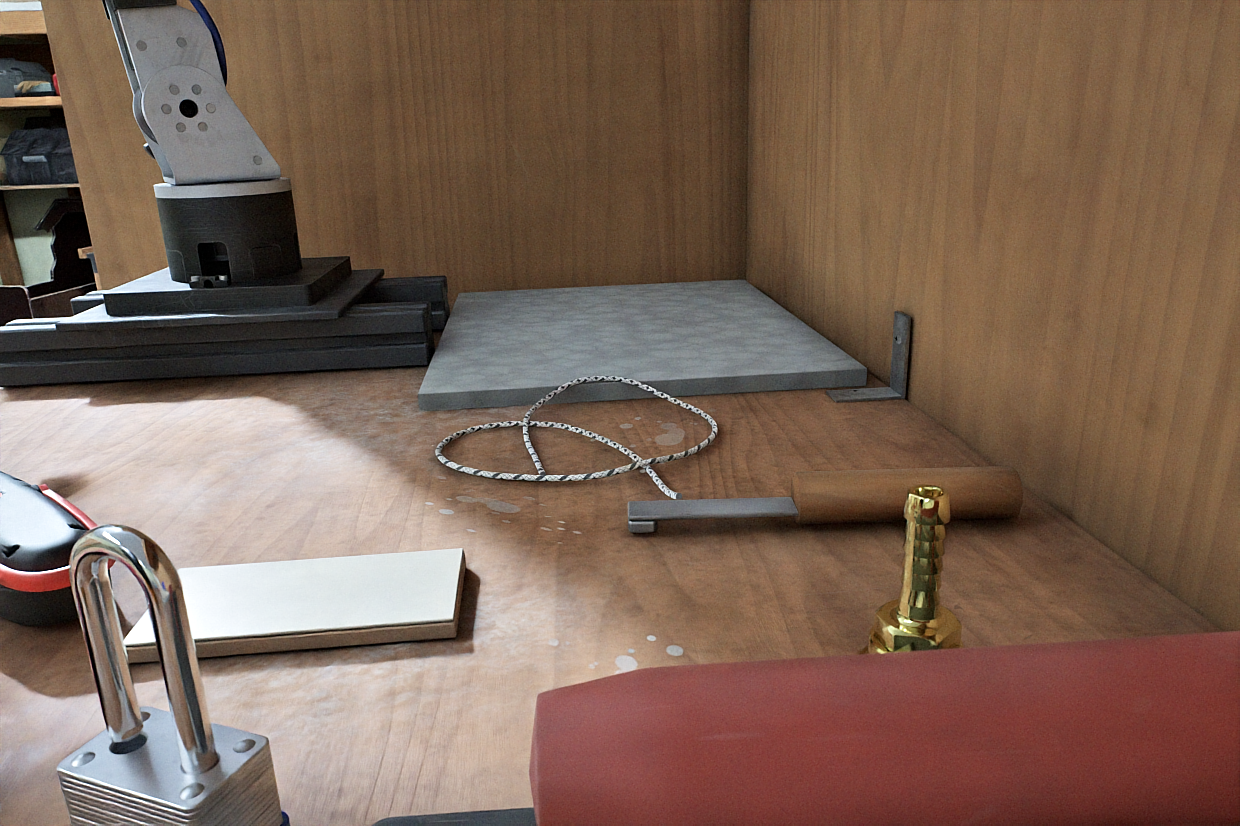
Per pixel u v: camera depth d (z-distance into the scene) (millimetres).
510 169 892
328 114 860
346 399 577
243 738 202
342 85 854
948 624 225
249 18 829
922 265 511
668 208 918
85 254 4030
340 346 641
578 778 134
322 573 333
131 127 847
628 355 614
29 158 3996
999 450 437
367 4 834
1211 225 291
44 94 3975
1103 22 340
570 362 601
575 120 883
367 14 837
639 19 860
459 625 312
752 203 899
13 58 4132
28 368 622
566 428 497
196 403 579
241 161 641
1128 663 144
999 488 363
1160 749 136
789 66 745
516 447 481
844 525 378
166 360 628
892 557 349
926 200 501
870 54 570
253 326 625
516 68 863
